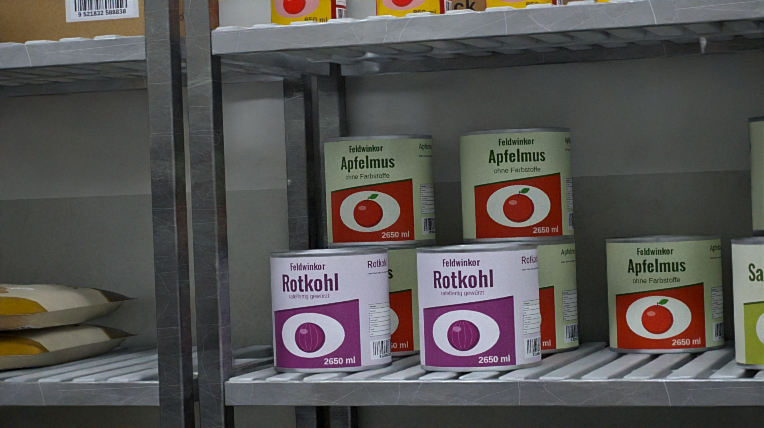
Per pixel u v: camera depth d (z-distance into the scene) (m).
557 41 2.411
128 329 2.833
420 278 2.244
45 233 2.877
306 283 2.253
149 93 2.252
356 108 2.705
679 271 2.338
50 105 2.870
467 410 2.658
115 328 2.840
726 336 2.534
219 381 2.228
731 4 2.023
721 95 2.531
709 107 2.536
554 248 2.410
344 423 2.672
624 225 2.578
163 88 2.246
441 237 2.666
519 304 2.205
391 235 2.458
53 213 2.872
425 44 2.381
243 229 2.767
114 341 2.666
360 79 2.702
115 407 2.843
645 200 2.568
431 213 2.506
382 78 2.691
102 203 2.844
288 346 2.271
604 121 2.584
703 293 2.350
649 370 2.129
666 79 2.555
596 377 2.084
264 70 2.544
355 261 2.257
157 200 2.251
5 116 2.896
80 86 2.815
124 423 2.838
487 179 2.410
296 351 2.262
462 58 2.616
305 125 2.685
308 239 2.686
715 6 2.028
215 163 2.229
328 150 2.501
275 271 2.290
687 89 2.546
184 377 2.250
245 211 2.766
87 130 2.850
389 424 2.697
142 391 2.266
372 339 2.270
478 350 2.189
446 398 2.138
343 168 2.474
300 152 2.687
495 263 2.191
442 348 2.208
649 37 2.393
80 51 2.285
